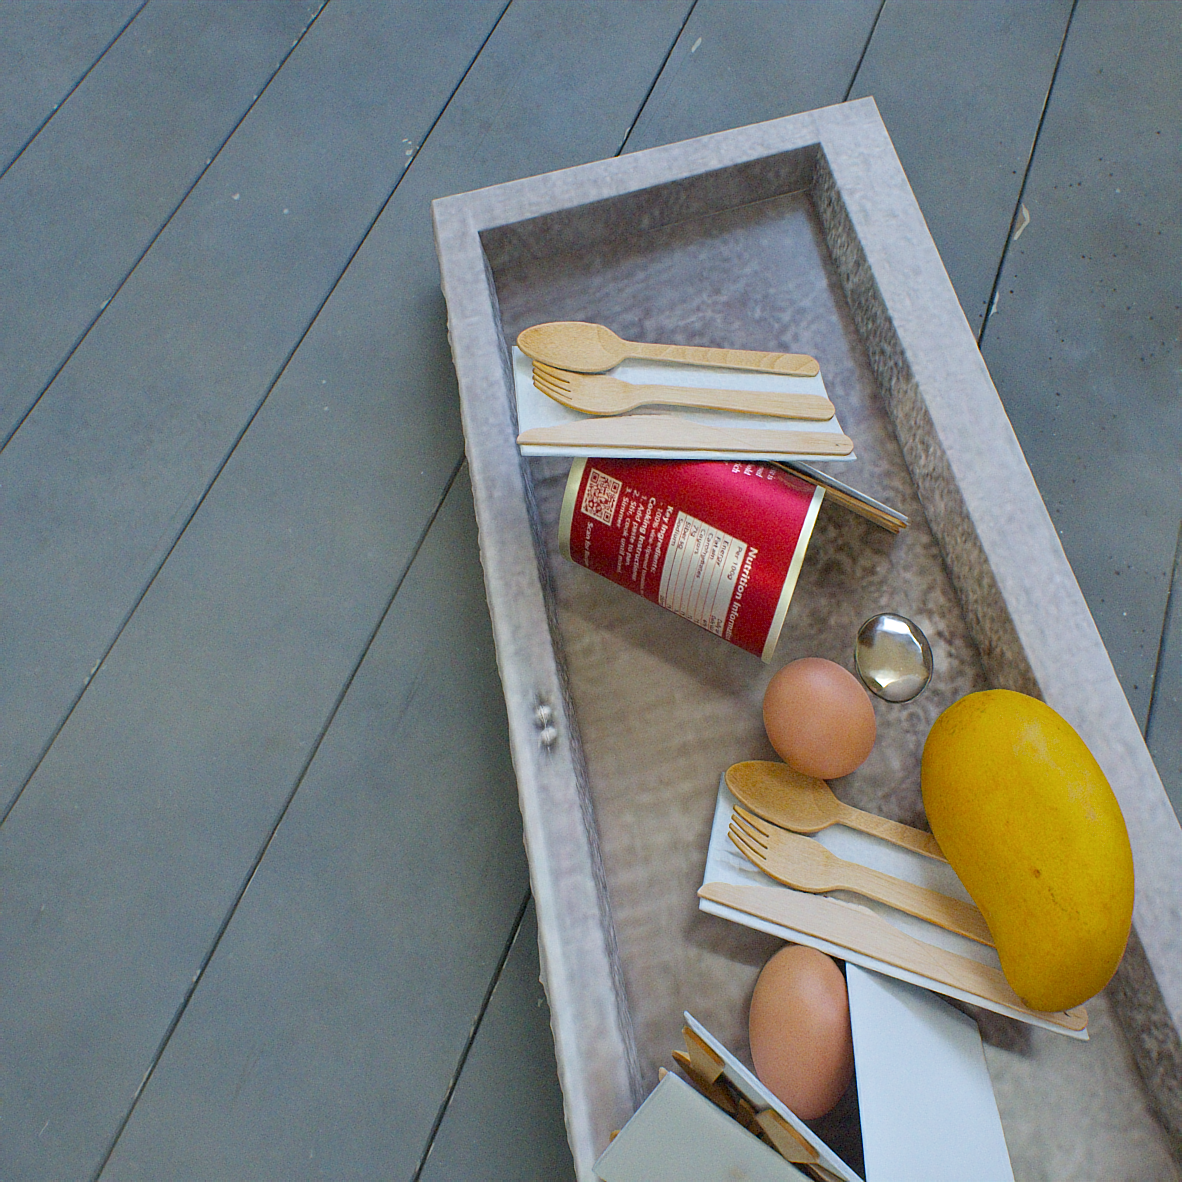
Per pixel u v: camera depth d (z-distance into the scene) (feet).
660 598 1.397
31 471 1.787
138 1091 1.370
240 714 1.586
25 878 1.491
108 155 2.107
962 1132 1.085
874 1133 1.012
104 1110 1.359
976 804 1.196
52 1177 1.328
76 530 1.735
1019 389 1.792
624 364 1.446
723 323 1.730
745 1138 0.954
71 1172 1.329
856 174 1.745
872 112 1.806
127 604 1.673
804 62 2.156
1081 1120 1.216
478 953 1.426
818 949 1.215
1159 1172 1.188
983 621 1.458
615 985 1.236
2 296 1.957
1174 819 1.272
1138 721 1.534
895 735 1.432
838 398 1.667
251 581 1.683
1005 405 1.779
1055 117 2.065
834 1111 1.230
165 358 1.882
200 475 1.773
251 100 2.162
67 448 1.804
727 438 1.362
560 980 1.217
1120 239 1.926
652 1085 1.250
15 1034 1.402
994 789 1.187
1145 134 2.037
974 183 1.998
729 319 1.733
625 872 1.363
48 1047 1.394
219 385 1.852
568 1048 1.186
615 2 2.255
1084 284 1.884
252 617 1.655
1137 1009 1.232
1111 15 2.186
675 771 1.419
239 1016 1.402
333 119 2.130
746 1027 1.275
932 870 1.320
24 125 2.152
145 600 1.675
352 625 1.644
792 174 1.811
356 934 1.443
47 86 2.200
